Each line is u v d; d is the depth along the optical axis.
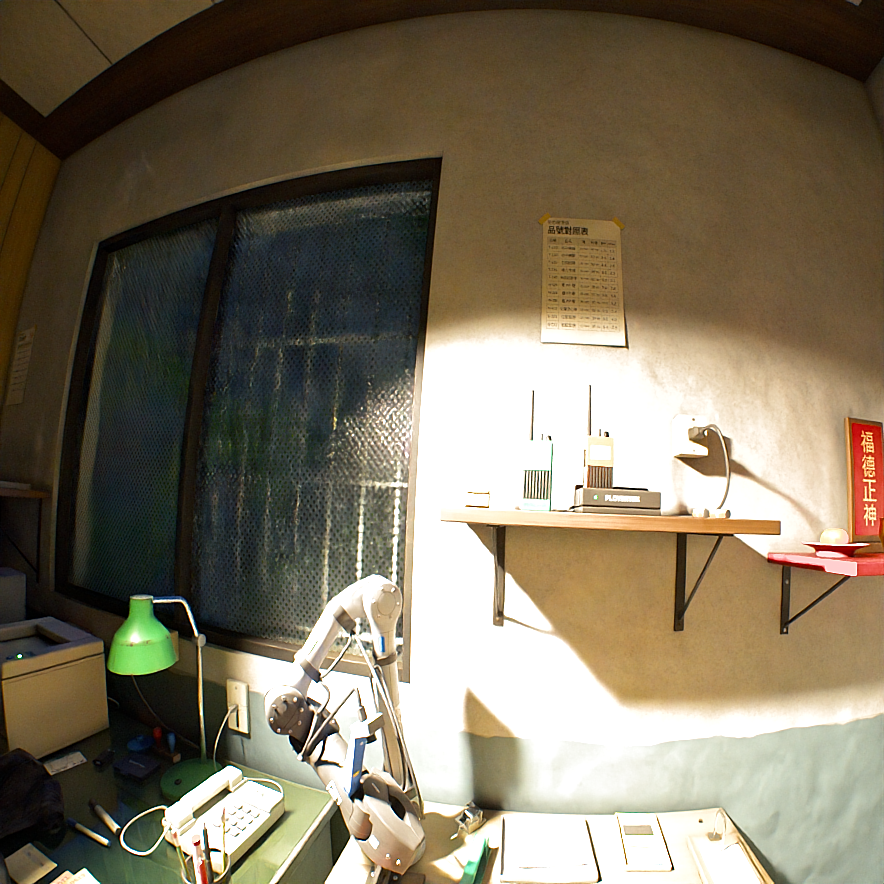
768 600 0.773
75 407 0.983
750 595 0.777
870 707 0.731
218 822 0.562
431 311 0.867
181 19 0.771
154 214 0.966
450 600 0.816
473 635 0.808
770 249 0.832
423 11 0.936
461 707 0.797
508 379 0.844
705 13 0.852
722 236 0.841
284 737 0.814
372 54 0.950
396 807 0.500
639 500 0.643
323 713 0.550
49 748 0.552
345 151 0.922
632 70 0.893
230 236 0.992
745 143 0.858
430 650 0.810
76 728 0.638
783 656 0.761
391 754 0.624
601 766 0.770
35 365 0.973
